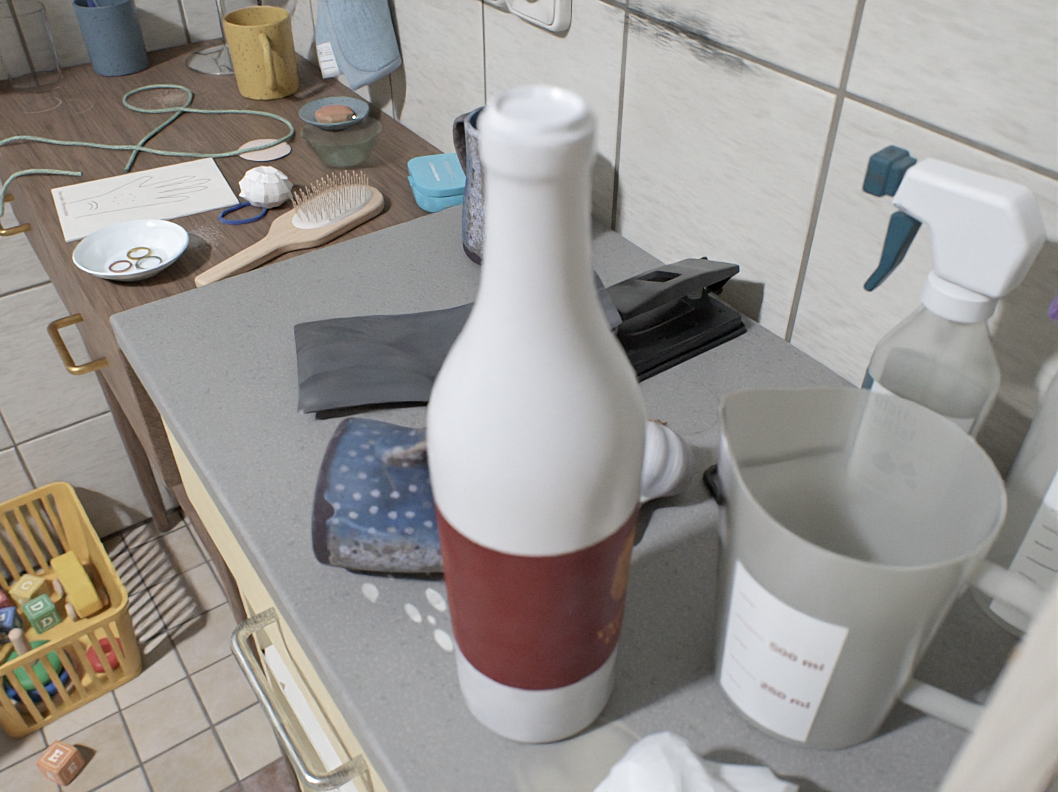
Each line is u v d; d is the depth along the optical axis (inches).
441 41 36.53
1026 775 7.61
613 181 30.68
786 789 14.36
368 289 28.07
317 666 18.30
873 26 20.62
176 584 61.18
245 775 50.88
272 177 34.57
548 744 16.49
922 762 16.22
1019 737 7.52
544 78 31.73
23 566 61.56
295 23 48.21
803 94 22.90
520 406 11.81
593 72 29.41
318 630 18.39
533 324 11.46
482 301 11.84
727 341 25.97
